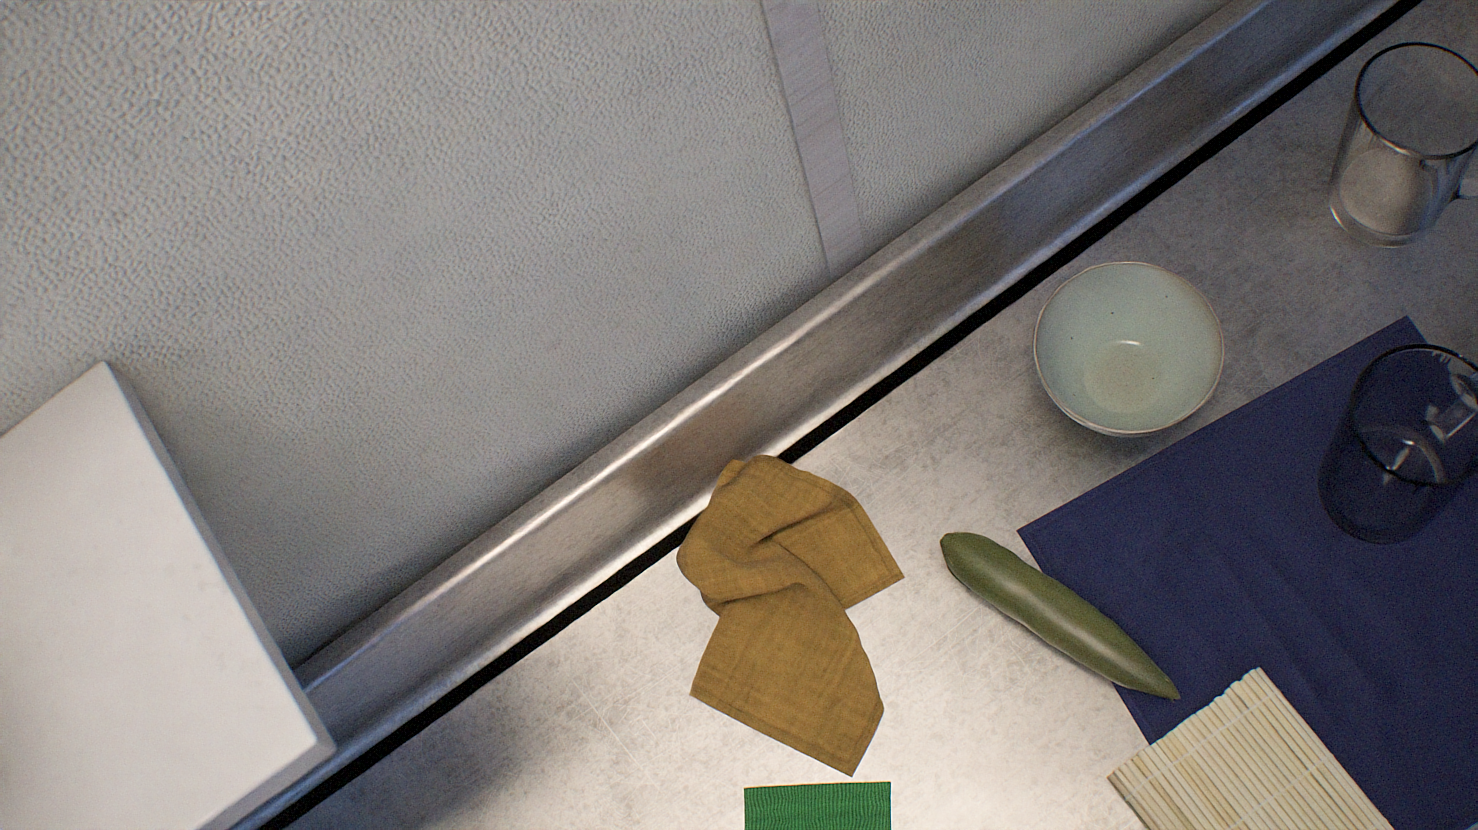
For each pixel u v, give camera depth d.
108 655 0.569
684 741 0.966
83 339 0.605
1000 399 1.014
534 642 1.007
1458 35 1.056
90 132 0.525
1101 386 0.991
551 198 0.729
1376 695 0.899
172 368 0.654
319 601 0.897
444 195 0.678
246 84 0.555
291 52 0.556
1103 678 0.934
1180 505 0.965
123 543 0.586
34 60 0.485
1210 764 0.893
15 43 0.475
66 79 0.500
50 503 0.599
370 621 0.924
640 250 0.813
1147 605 0.945
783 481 0.988
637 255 0.815
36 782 0.555
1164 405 0.971
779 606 0.977
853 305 0.945
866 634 0.971
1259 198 1.035
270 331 0.677
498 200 0.705
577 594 1.014
